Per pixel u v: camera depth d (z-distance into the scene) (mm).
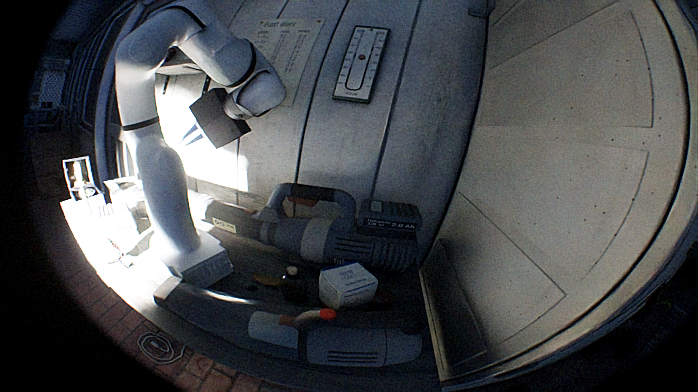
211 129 323
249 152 461
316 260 313
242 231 318
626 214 77
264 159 464
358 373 90
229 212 331
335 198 338
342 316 126
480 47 426
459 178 445
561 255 121
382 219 321
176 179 185
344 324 118
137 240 175
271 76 320
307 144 459
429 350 146
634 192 76
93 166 470
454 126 455
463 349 136
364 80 423
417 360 124
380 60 419
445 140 459
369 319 127
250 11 399
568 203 141
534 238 166
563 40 159
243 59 238
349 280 215
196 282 160
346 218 346
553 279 114
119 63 74
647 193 65
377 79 439
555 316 79
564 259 115
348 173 469
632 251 57
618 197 89
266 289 235
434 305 302
